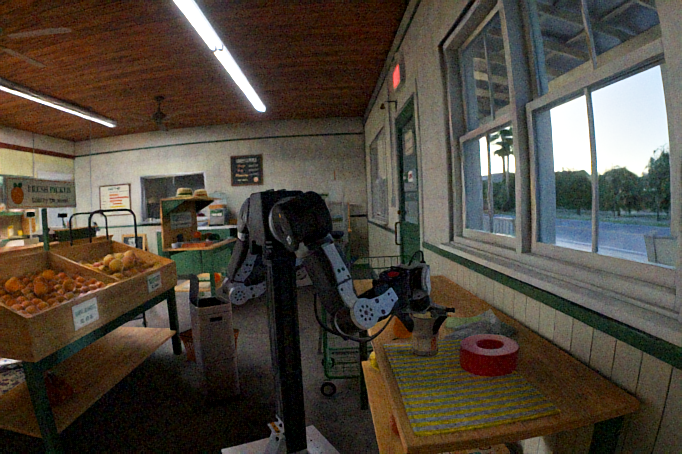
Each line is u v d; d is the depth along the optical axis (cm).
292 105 576.0
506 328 110.4
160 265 281.2
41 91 369.8
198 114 585.4
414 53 268.3
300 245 71.8
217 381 214.1
